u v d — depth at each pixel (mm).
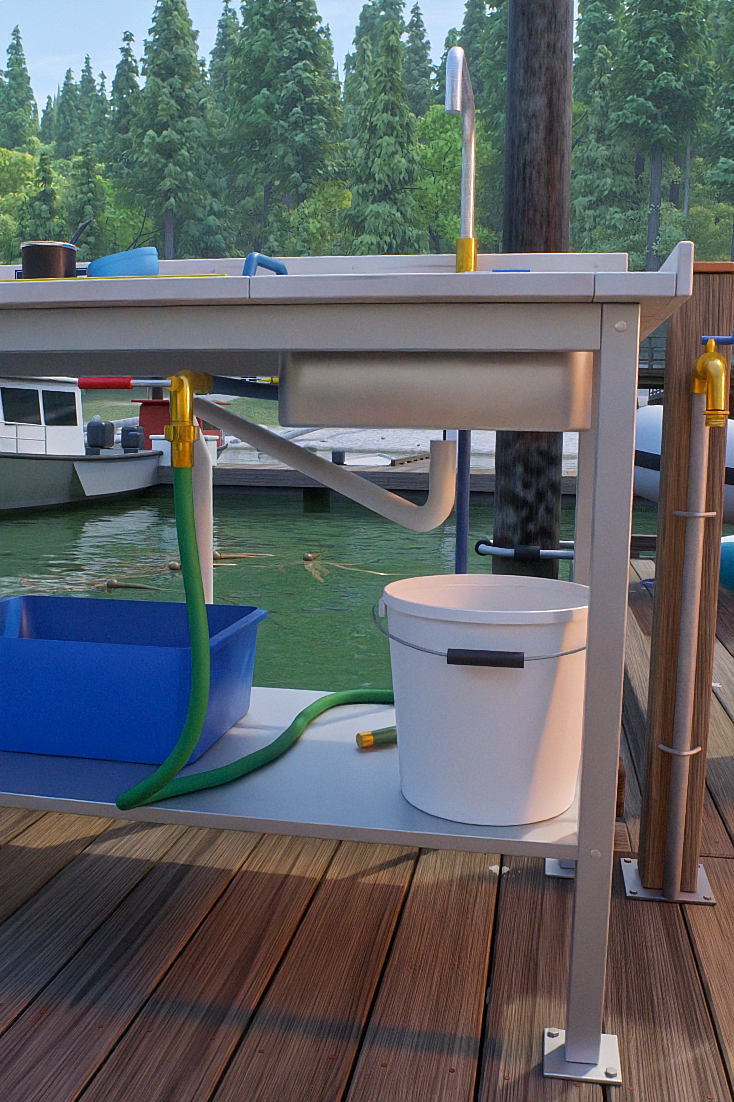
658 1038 1154
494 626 1059
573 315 996
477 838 1085
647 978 1287
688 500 1424
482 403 1094
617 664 1032
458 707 1090
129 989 1244
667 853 1491
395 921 1443
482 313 1012
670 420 1437
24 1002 1207
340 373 1119
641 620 3796
